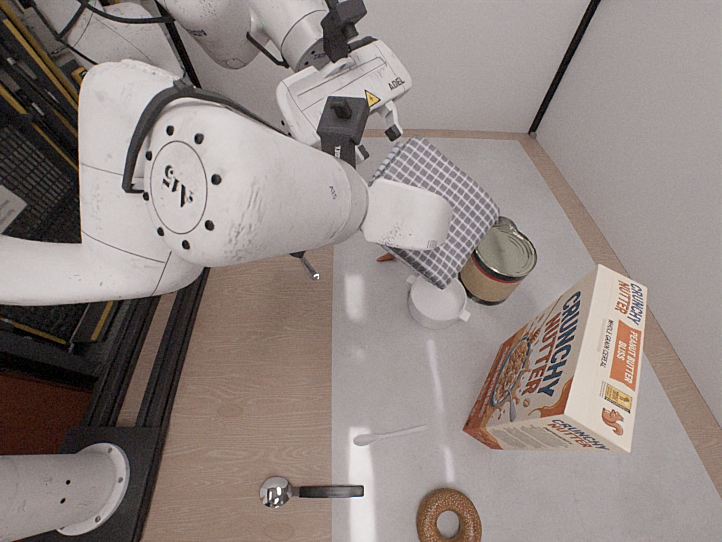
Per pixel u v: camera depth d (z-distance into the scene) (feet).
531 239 2.404
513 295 2.084
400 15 2.360
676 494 1.362
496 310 2.012
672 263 1.850
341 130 0.685
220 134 0.327
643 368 1.768
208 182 0.333
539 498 1.374
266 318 1.954
